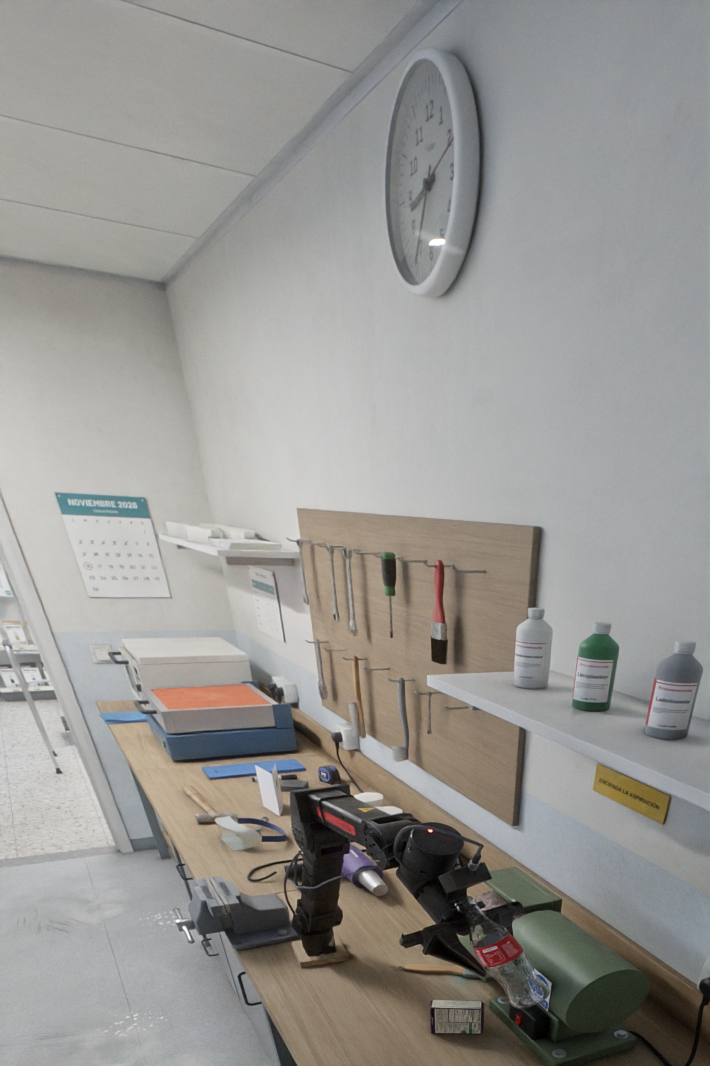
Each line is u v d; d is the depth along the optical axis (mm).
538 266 1003
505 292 1074
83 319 2379
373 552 1559
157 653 2624
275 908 1443
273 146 1431
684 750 873
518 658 1110
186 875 2613
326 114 1298
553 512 1148
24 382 2412
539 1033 1174
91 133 1421
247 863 1760
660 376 895
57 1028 2420
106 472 2654
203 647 2775
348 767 2412
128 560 2849
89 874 3400
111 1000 2568
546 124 913
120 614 2961
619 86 813
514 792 1521
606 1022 1121
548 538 1179
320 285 1533
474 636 1446
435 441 1363
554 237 963
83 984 2642
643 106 797
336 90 1223
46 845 3651
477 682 1160
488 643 1410
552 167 928
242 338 1996
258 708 2395
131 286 2379
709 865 1115
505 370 1132
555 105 893
